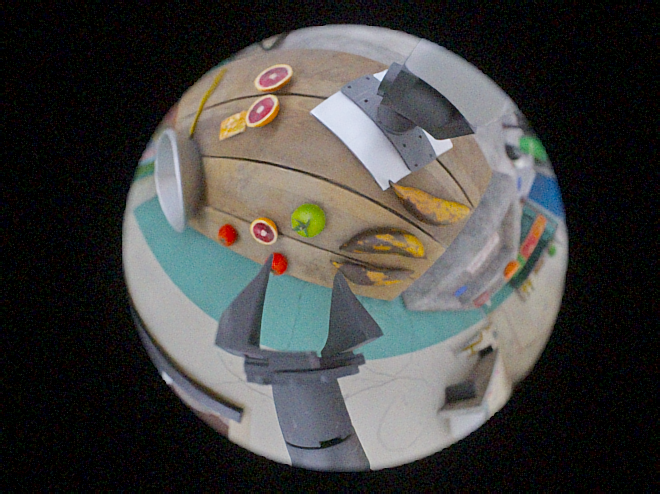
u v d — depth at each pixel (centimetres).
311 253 30.1
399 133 11.7
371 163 16.7
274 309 27.2
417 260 31.3
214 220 22.9
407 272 30.8
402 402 13.1
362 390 16.8
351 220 24.6
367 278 29.7
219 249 29.0
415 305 43.2
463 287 58.2
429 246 28.2
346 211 23.4
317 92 8.5
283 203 22.1
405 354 29.0
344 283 11.6
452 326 47.5
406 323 40.8
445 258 36.0
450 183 17.6
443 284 34.3
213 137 8.5
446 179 17.3
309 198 21.7
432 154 13.4
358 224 25.1
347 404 12.6
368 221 24.7
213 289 19.8
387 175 17.8
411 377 21.2
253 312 5.0
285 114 10.9
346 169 18.5
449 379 18.0
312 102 10.0
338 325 10.4
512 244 23.9
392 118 8.5
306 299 34.3
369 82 6.2
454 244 33.3
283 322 25.7
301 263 32.4
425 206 17.8
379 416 9.4
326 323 30.9
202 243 25.2
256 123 9.0
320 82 6.9
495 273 39.2
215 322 14.6
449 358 28.1
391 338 33.4
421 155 13.9
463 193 19.2
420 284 44.1
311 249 29.4
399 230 23.4
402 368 24.2
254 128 11.3
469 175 15.0
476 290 51.7
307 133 14.0
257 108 7.2
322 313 32.9
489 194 18.5
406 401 13.2
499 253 38.5
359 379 19.6
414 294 45.1
